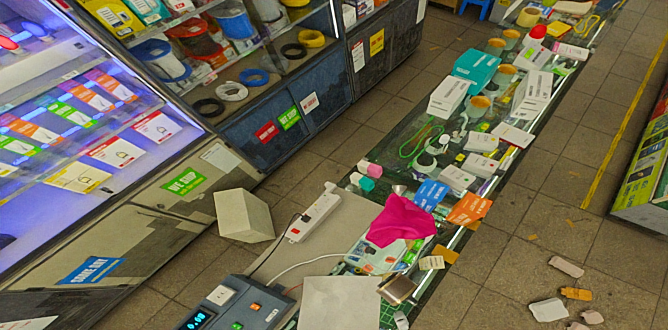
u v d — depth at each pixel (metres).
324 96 1.668
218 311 0.493
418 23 2.022
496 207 1.750
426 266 0.529
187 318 0.480
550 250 1.642
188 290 1.439
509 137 0.794
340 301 0.576
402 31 1.905
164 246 1.342
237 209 1.313
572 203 1.792
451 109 0.774
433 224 0.666
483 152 0.769
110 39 0.713
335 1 1.268
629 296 1.546
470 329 1.428
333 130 1.953
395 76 2.229
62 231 0.935
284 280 0.575
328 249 0.609
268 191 1.716
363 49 1.658
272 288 0.565
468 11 2.683
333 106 1.825
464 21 2.607
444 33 2.510
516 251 1.628
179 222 1.322
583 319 1.479
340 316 0.565
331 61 1.511
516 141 0.789
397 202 0.671
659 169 1.562
